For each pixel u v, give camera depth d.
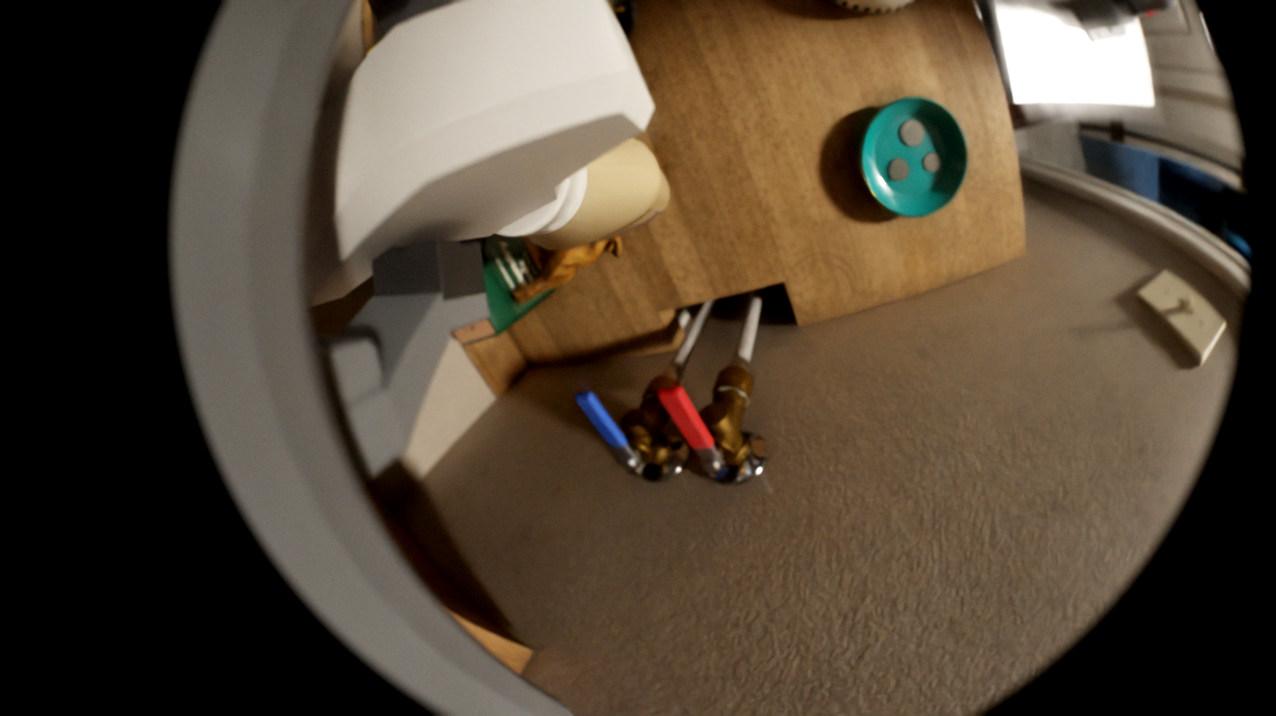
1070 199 0.290
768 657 0.072
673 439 0.263
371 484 0.192
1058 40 0.244
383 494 0.200
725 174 0.327
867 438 0.195
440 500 0.228
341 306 0.252
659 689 0.057
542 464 0.278
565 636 0.092
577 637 0.092
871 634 0.066
